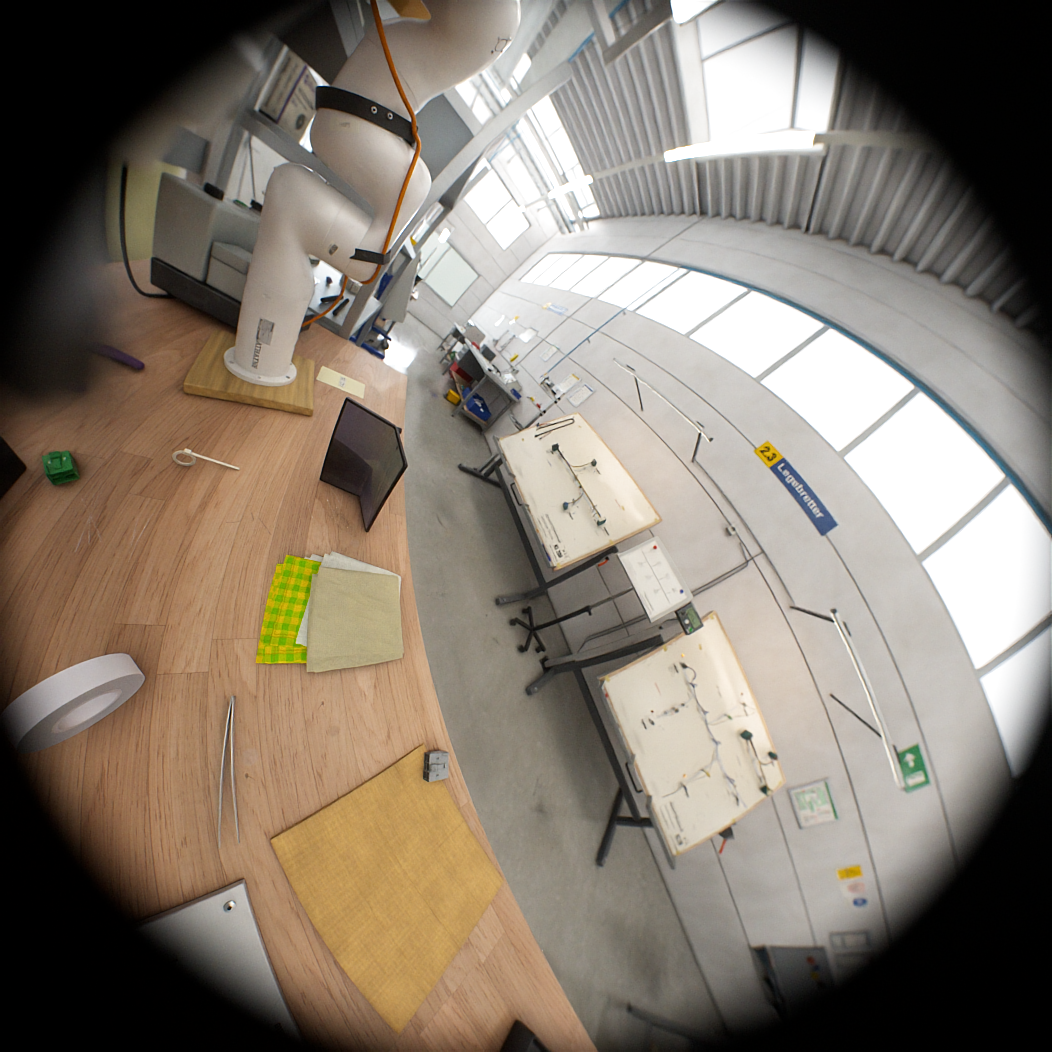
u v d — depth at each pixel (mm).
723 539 1348
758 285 1116
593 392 2336
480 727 906
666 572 1150
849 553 706
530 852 529
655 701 976
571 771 1054
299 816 60
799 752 574
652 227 2003
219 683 76
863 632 543
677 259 1731
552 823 707
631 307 2197
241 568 132
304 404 261
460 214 3034
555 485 1759
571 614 1447
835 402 808
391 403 504
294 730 102
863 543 641
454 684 974
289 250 103
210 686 69
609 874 559
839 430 802
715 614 1119
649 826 739
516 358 3463
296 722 108
